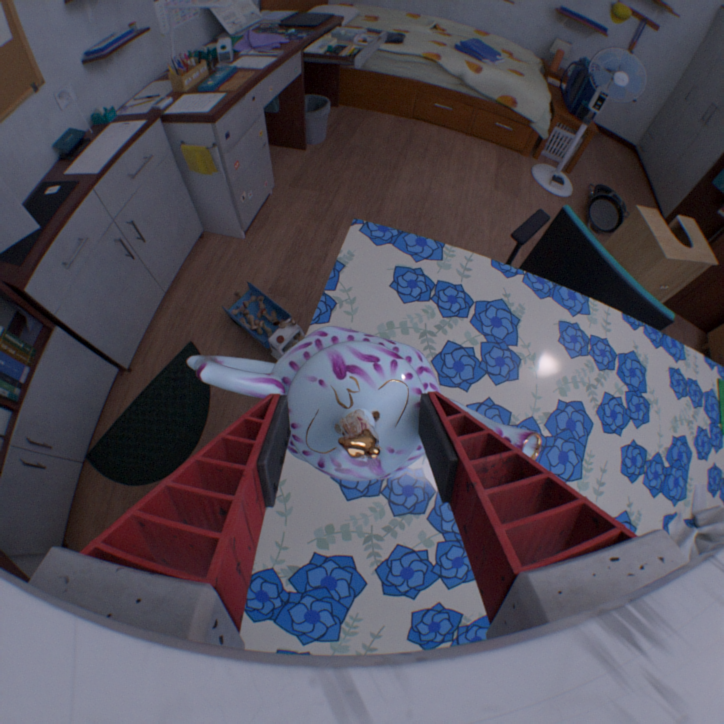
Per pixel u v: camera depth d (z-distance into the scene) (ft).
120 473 4.000
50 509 3.093
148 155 3.332
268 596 1.325
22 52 1.410
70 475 3.513
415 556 1.443
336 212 5.831
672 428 1.746
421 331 1.848
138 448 4.158
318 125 6.090
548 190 6.591
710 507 1.542
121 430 4.216
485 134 6.910
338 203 5.915
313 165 6.273
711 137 4.415
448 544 1.470
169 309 4.962
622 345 1.933
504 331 1.888
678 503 1.559
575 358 1.866
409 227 5.818
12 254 2.281
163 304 4.986
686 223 4.103
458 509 0.226
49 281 2.563
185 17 3.432
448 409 0.307
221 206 4.826
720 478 1.623
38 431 2.867
